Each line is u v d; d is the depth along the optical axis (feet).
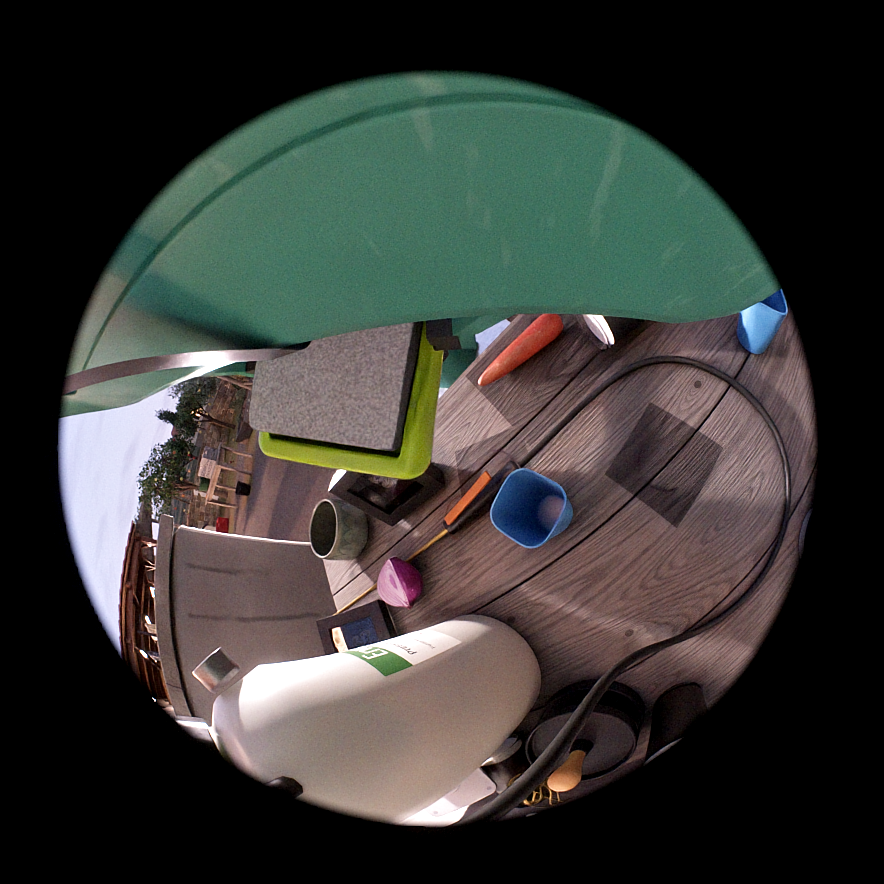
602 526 0.856
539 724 0.551
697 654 0.455
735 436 0.587
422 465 0.316
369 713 0.362
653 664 0.552
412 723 0.376
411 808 0.192
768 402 0.488
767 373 0.491
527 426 1.166
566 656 0.765
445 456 1.416
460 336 0.246
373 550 1.568
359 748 0.272
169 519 1.836
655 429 0.810
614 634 0.692
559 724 0.538
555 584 0.896
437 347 0.281
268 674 0.383
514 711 0.561
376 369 0.241
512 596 0.984
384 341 0.239
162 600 1.290
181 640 1.215
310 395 0.241
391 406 0.244
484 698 0.527
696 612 0.528
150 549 20.846
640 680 0.553
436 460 1.448
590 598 0.797
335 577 1.747
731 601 0.447
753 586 0.389
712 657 0.404
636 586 0.708
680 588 0.602
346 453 0.294
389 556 1.473
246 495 13.819
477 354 2.257
